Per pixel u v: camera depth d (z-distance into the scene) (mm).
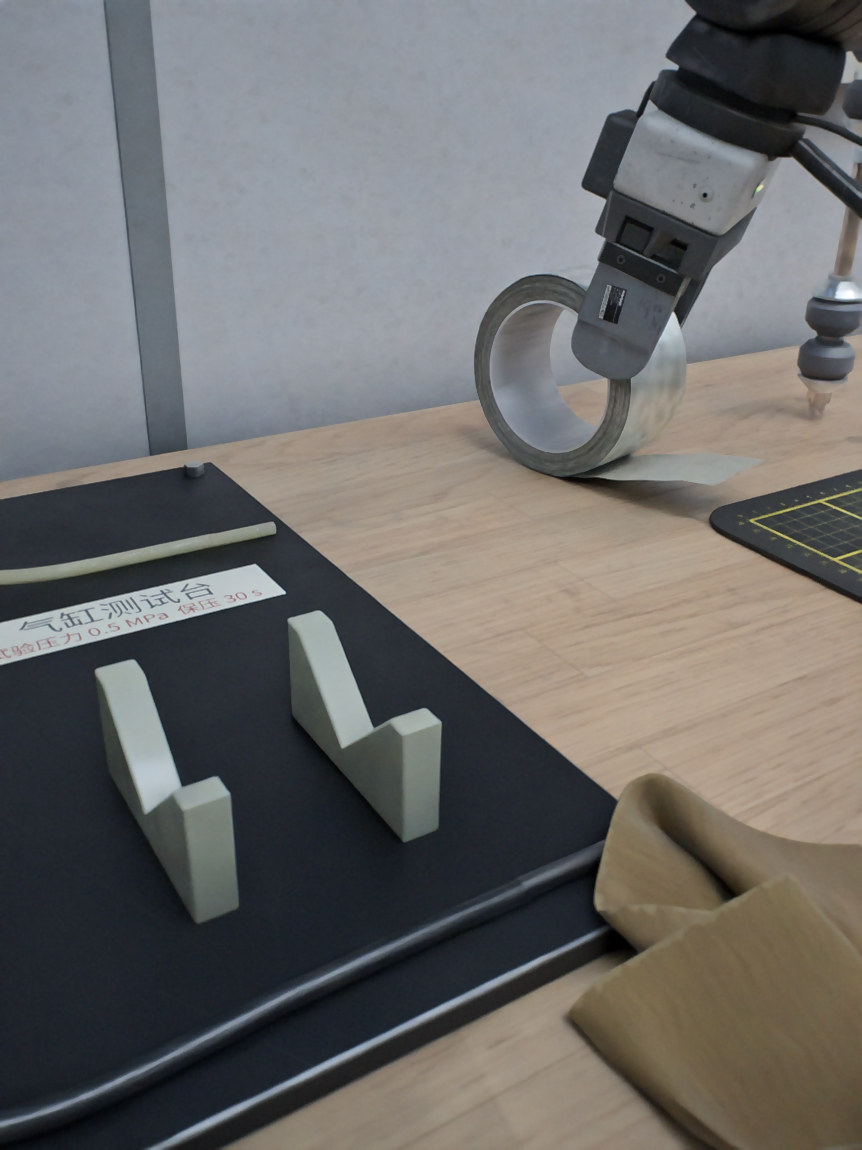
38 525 482
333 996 250
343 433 632
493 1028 255
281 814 308
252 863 289
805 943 254
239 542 470
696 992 251
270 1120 229
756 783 342
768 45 431
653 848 288
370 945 257
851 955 253
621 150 493
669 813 298
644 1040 244
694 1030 247
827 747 360
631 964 258
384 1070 244
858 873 301
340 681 329
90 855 291
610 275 492
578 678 395
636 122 489
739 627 433
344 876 285
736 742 361
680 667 404
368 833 301
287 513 525
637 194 467
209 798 257
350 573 468
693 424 661
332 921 271
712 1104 233
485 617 435
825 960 252
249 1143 227
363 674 376
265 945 263
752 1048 243
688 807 293
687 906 280
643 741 361
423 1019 245
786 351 824
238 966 257
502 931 269
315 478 567
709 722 372
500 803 314
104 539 470
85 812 306
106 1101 220
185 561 452
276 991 243
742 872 280
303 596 427
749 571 479
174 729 344
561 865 283
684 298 555
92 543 466
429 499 545
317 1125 231
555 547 497
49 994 248
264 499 540
